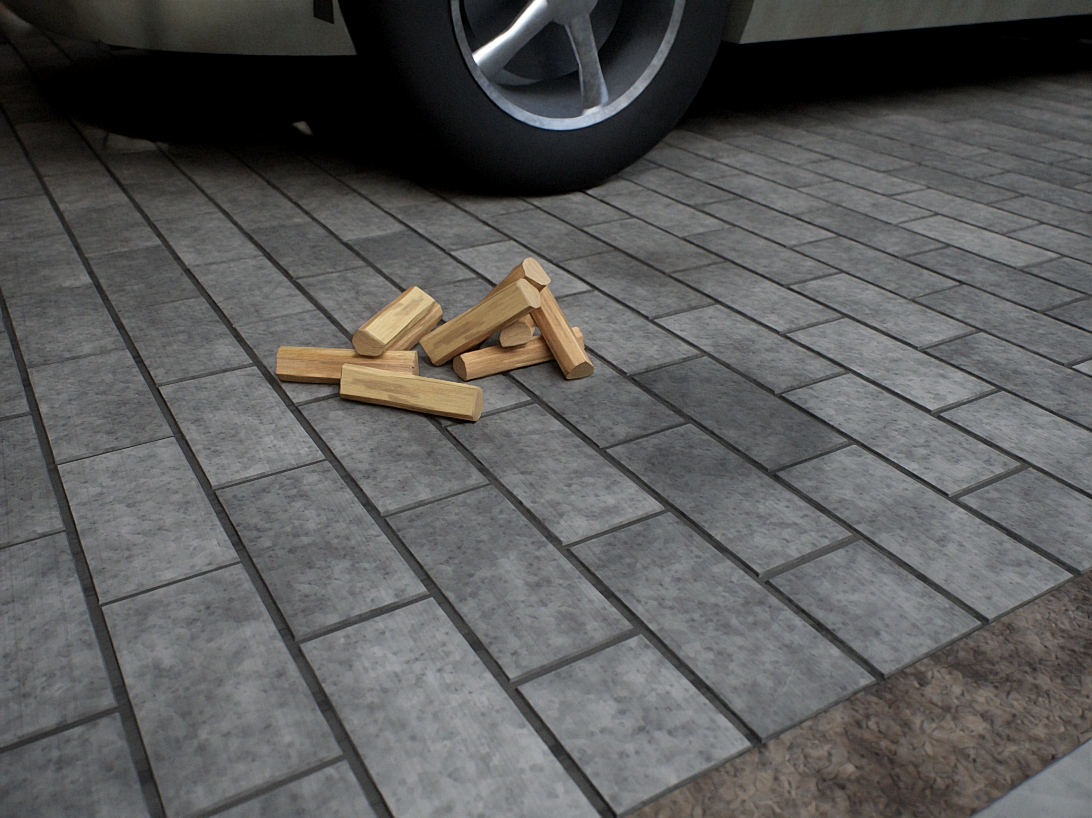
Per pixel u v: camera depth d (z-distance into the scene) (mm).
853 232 1331
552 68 1434
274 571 672
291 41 1246
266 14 1212
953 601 662
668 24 1425
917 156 1698
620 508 745
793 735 551
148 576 665
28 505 735
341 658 599
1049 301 1125
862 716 564
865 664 607
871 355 990
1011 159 1692
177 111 1912
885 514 744
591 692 578
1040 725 561
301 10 1213
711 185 1531
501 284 908
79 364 942
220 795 510
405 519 727
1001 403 904
